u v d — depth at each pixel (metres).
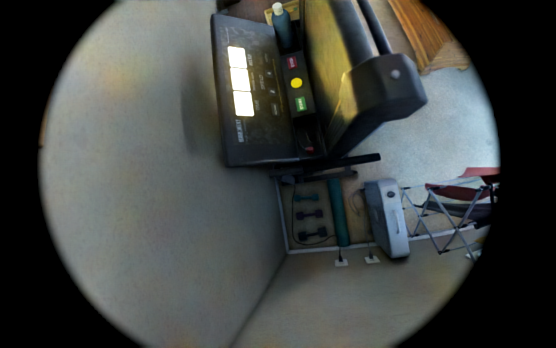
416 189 1.573
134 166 0.454
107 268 0.336
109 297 0.319
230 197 0.908
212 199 0.760
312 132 0.768
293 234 1.800
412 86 0.291
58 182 0.285
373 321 0.662
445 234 1.403
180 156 0.628
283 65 0.784
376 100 0.309
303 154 0.780
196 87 0.799
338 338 0.610
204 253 0.644
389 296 0.806
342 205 1.646
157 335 0.388
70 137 0.318
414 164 1.599
